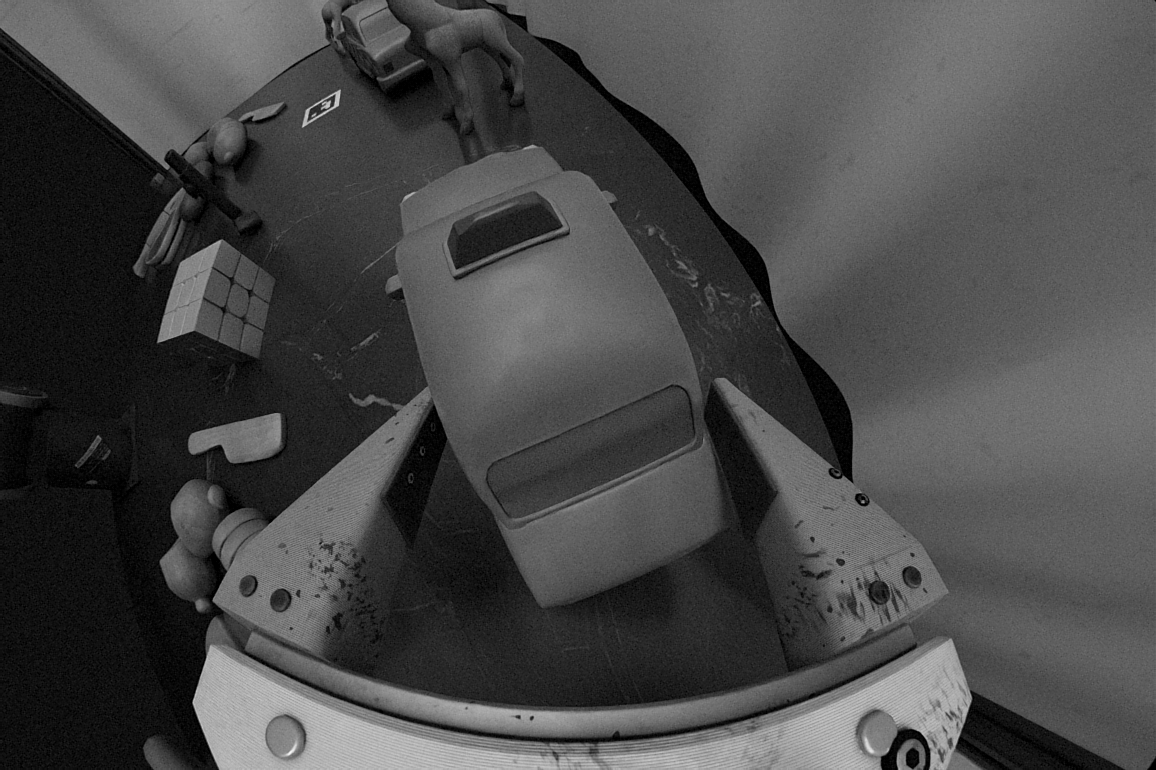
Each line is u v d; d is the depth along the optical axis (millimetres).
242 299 153
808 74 75
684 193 181
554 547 93
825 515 52
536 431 76
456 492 150
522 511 91
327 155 210
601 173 186
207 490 129
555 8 196
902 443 108
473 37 140
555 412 75
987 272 51
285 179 209
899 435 111
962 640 65
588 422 79
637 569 93
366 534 56
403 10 104
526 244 75
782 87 88
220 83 231
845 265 104
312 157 212
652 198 181
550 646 132
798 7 56
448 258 76
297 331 173
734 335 161
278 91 269
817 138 94
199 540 114
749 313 164
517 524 94
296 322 174
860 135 75
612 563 92
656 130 373
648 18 128
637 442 87
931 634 86
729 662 125
